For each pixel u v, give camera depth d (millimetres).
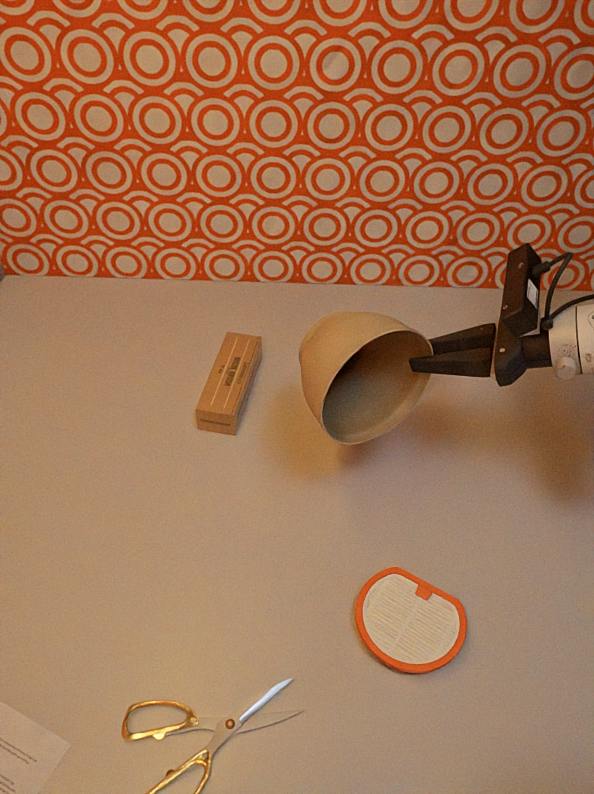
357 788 678
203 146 1066
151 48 960
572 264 1225
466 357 763
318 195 1127
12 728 706
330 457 972
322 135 1052
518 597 828
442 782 684
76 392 1046
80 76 989
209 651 770
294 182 1110
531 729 722
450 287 1263
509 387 1083
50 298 1204
